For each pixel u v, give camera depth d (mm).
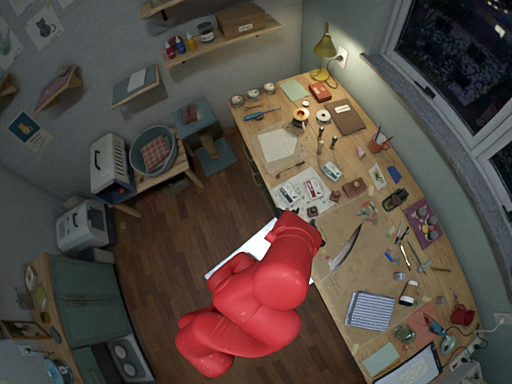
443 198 795
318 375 1125
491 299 544
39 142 935
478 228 618
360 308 680
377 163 988
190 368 1162
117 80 1025
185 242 1605
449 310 660
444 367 527
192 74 1287
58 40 591
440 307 676
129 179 1267
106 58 870
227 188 1780
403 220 866
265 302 245
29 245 880
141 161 1452
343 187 921
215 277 644
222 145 1927
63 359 504
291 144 1049
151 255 1561
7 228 695
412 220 848
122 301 1313
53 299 673
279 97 1183
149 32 897
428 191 883
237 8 976
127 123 1330
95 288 1098
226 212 1696
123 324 1158
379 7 657
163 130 1477
